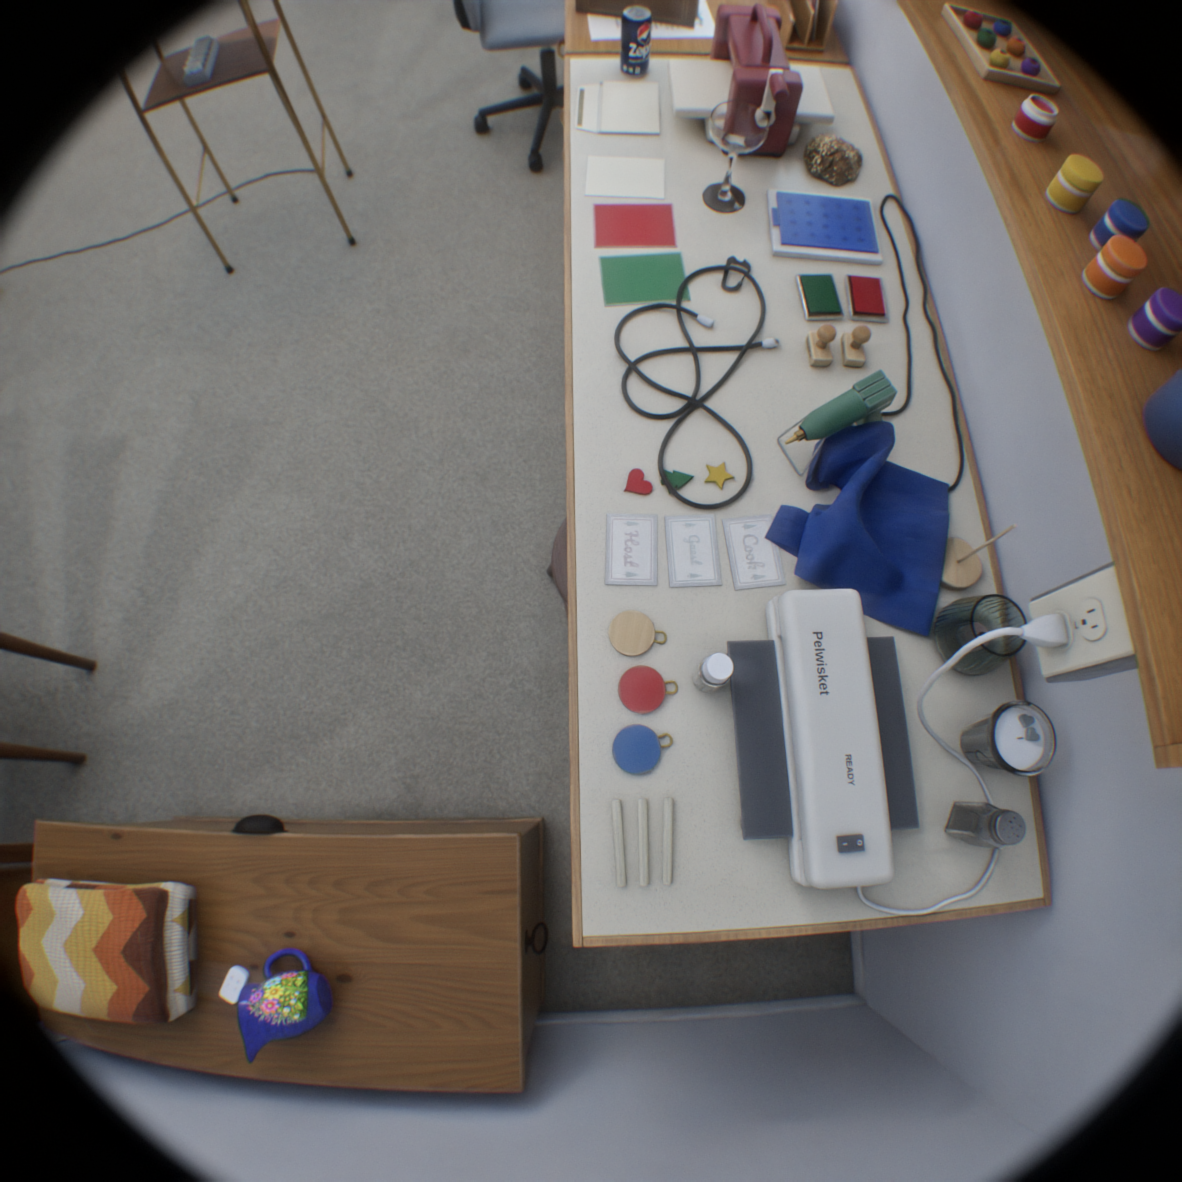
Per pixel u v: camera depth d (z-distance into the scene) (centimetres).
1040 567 78.4
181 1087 89.7
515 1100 95.9
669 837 74.0
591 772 77.1
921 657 81.8
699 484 88.5
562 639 159.3
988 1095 83.1
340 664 156.6
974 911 72.6
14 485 170.3
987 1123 75.9
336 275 191.9
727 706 79.6
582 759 77.5
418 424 176.4
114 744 149.5
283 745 150.6
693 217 102.9
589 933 71.8
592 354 94.4
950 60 58.0
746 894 73.3
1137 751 61.8
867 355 95.3
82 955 82.8
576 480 88.4
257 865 98.6
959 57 58.3
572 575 84.3
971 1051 89.6
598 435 90.5
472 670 156.7
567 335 95.3
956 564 83.7
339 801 147.2
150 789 146.6
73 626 158.1
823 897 73.2
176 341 184.8
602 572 84.5
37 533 165.8
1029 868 74.1
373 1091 97.3
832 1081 97.1
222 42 142.8
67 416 177.1
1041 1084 71.2
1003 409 84.6
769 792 73.5
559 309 188.4
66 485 170.3
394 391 179.5
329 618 160.0
